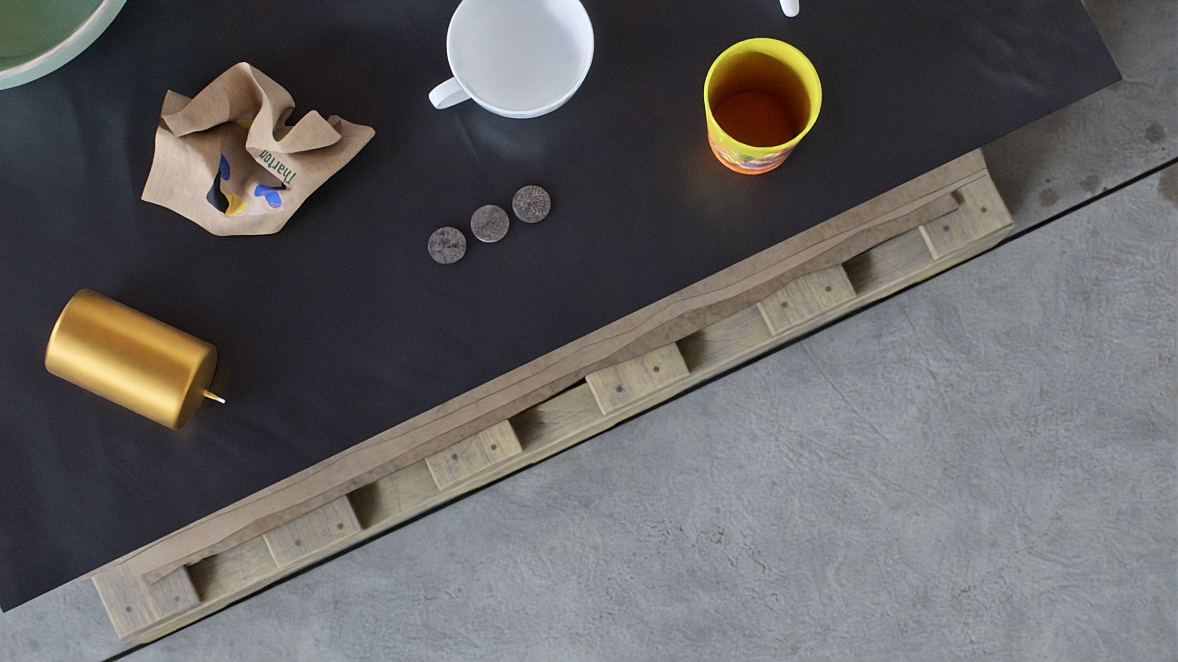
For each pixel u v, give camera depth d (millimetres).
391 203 1731
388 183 1733
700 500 2471
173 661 2451
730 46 1745
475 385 1714
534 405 2464
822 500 2471
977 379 2486
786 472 2474
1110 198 2510
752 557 2463
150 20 1749
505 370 1716
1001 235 2409
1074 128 2519
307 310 1722
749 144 1733
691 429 2480
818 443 2478
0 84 1605
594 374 2348
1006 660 2449
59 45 1593
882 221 2224
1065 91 1740
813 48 1745
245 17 1749
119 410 1713
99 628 2456
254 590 2423
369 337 1719
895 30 1746
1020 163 2515
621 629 2455
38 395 1714
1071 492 2471
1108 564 2461
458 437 2335
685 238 1727
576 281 1724
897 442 2478
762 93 1737
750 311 2375
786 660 2450
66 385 1715
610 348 2209
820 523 2468
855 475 2474
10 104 1742
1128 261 2501
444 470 2336
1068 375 2486
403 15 1749
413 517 2475
